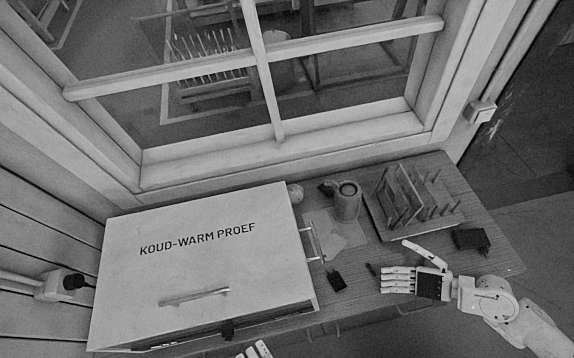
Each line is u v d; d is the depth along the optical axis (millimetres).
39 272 745
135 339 607
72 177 822
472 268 845
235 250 703
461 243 858
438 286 754
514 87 884
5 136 665
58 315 766
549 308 1536
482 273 835
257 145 973
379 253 892
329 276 852
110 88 679
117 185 868
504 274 828
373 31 717
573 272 1629
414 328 1531
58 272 742
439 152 1094
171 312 631
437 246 890
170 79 694
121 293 662
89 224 972
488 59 787
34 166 758
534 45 763
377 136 960
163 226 754
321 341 1529
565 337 637
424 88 905
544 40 752
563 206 1859
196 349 778
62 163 749
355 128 984
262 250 698
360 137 959
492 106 897
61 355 745
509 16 687
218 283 660
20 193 752
